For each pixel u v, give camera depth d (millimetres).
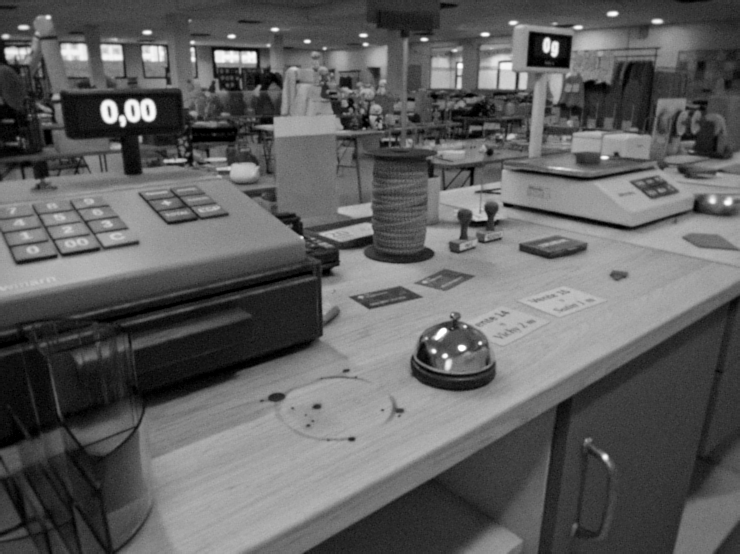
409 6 1201
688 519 1468
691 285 810
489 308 729
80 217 570
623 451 759
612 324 678
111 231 548
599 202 1137
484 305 738
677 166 1997
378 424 479
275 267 581
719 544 1392
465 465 782
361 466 426
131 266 502
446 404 509
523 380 550
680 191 1251
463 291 789
